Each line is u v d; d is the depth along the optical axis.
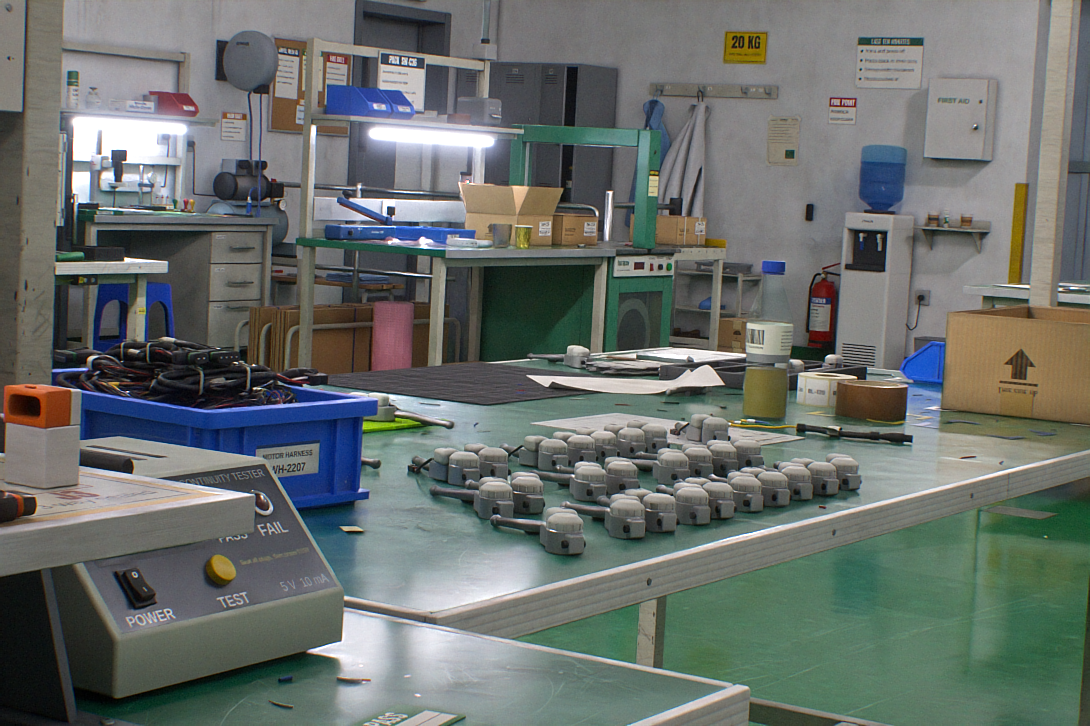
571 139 9.892
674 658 5.066
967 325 3.289
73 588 1.307
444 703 1.348
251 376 2.053
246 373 2.070
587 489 2.193
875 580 6.210
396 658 1.462
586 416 2.947
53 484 1.115
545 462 2.407
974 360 3.286
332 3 12.693
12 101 1.671
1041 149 3.723
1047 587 6.250
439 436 2.661
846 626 5.541
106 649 1.294
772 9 13.084
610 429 2.574
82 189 11.112
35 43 1.685
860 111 12.800
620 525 1.988
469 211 9.330
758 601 5.806
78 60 11.005
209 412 1.924
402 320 9.078
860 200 12.826
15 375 1.704
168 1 11.521
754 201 13.209
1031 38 12.213
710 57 13.329
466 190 9.290
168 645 1.329
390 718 1.300
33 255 1.704
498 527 2.014
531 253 8.915
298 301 12.026
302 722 1.285
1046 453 2.824
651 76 13.563
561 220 9.570
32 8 1.679
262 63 11.679
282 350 8.941
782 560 2.095
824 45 12.908
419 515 2.058
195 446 1.943
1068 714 4.734
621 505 1.989
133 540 1.053
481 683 1.405
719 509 2.125
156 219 10.559
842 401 3.145
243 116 12.111
